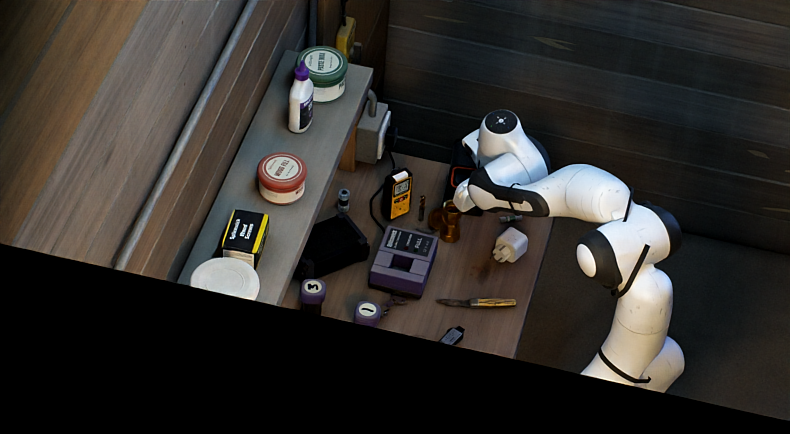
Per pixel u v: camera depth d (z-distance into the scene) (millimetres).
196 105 3681
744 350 5668
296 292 4488
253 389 616
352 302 4482
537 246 4657
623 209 3966
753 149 5697
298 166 4031
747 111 5605
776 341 5703
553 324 5672
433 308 4491
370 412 614
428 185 4768
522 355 5580
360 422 611
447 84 5778
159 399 610
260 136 4172
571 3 5478
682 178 5829
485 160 4321
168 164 3564
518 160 4229
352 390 619
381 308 4453
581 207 3988
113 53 3138
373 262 4574
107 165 3246
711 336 5695
